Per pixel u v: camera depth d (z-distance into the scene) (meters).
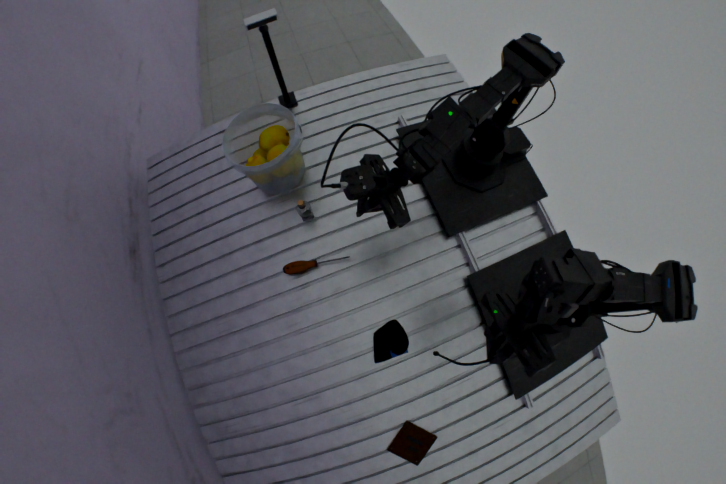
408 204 0.869
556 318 0.339
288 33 2.133
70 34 0.521
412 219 0.845
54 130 0.494
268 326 0.769
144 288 0.810
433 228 0.839
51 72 0.461
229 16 2.244
